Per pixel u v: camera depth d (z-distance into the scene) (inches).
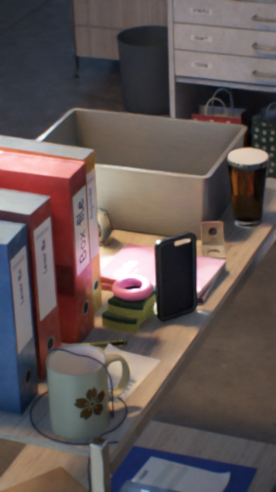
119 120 121.49
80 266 95.80
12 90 238.89
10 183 93.74
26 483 127.64
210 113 195.15
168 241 97.63
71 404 86.25
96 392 86.36
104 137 122.65
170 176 109.61
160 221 112.01
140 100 224.84
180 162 121.01
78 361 89.13
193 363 157.57
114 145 122.61
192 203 110.12
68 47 258.45
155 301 100.69
